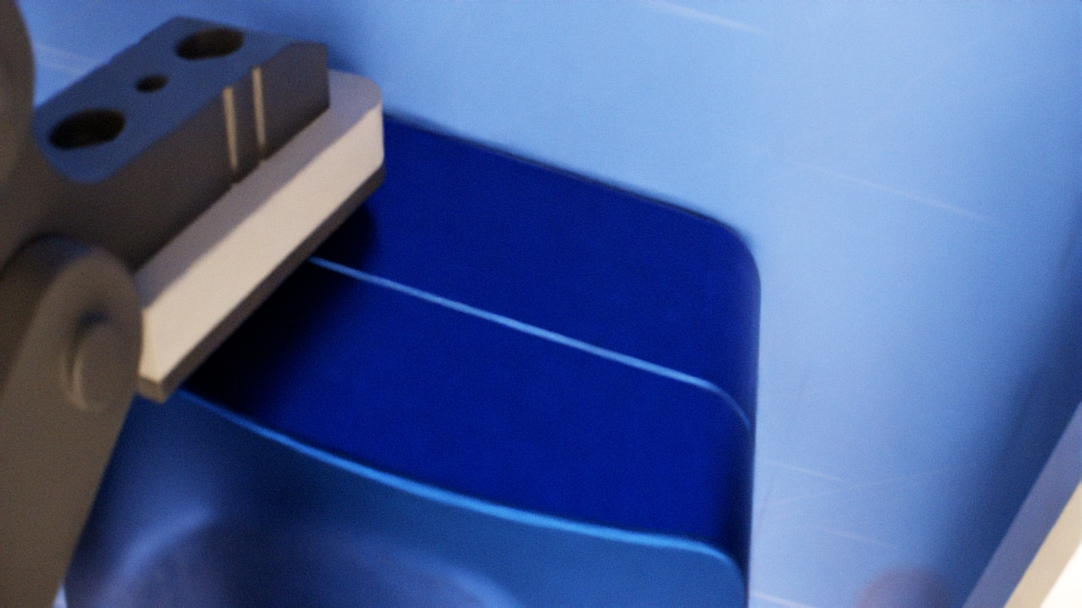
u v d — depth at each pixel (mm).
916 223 127
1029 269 127
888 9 115
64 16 131
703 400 113
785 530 155
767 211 129
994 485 145
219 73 100
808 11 116
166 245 94
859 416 143
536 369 111
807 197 128
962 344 134
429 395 107
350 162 111
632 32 121
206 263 93
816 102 121
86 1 129
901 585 157
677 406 112
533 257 120
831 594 160
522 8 121
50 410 77
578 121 127
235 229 96
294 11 126
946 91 118
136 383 86
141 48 105
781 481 150
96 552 113
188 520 107
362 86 117
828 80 120
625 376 113
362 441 102
